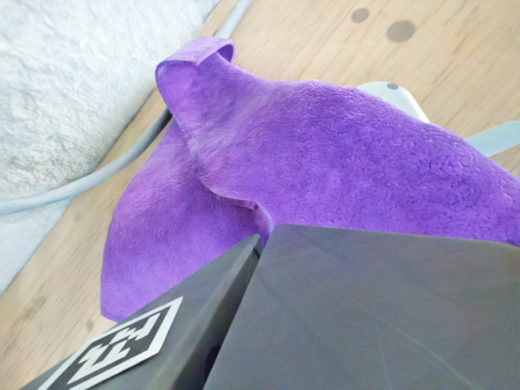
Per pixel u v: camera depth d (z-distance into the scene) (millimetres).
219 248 91
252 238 66
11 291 175
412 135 69
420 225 68
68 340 145
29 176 146
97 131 158
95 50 131
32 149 139
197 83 136
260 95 108
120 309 102
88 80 137
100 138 162
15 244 166
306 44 127
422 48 105
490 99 92
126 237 102
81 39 124
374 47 113
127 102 160
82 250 157
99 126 157
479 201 62
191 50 116
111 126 162
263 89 109
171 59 112
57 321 152
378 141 73
